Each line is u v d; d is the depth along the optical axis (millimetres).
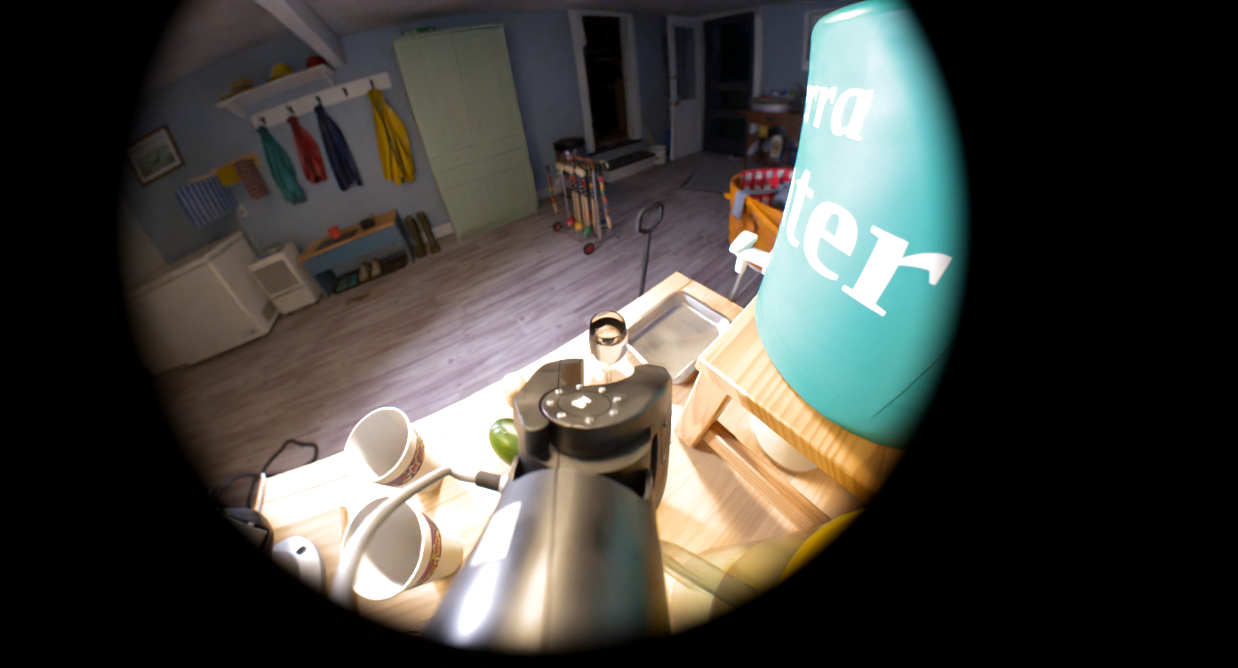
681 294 431
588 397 115
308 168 1780
